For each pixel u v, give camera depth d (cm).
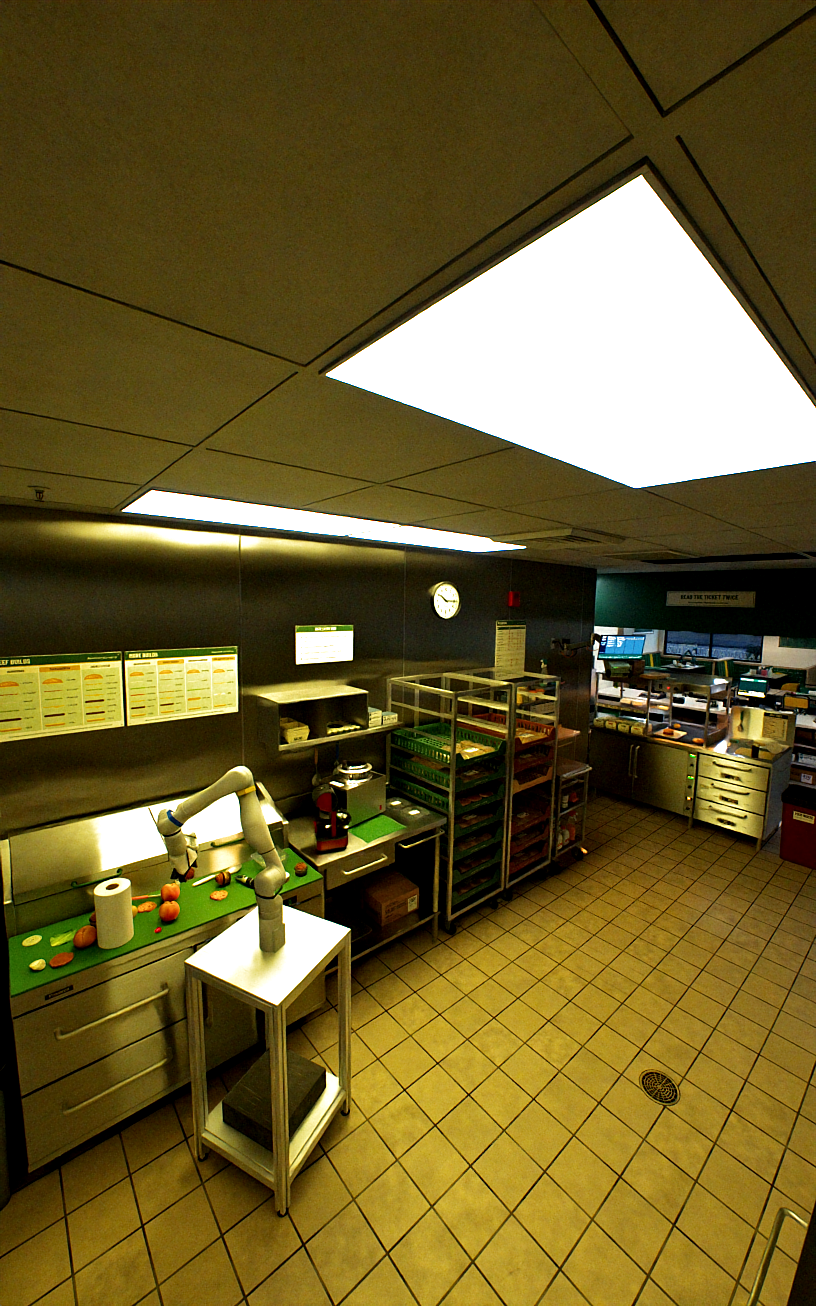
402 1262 157.1
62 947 183.1
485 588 420.7
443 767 346.4
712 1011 262.4
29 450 133.0
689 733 521.3
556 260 55.2
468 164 43.8
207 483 171.8
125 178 45.5
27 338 74.6
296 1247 160.4
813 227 49.6
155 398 98.0
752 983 282.4
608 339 71.9
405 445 127.4
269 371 86.2
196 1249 158.9
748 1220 168.8
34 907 192.8
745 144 40.8
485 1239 163.6
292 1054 208.7
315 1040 242.2
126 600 244.6
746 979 285.7
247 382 90.7
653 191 45.0
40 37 33.4
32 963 170.8
